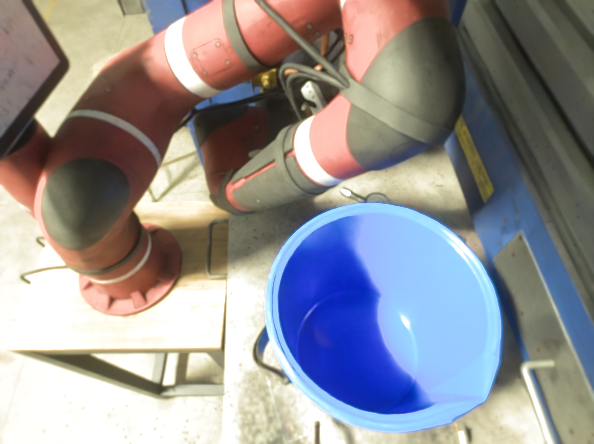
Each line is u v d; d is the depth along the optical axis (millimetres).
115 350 714
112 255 602
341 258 599
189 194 1969
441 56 317
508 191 523
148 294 745
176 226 837
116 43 2667
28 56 439
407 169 872
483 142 580
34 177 470
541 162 476
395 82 319
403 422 370
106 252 578
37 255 1802
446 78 316
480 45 600
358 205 502
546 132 464
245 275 744
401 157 367
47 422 1430
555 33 440
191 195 1966
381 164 382
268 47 457
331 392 623
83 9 2904
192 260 793
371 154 369
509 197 522
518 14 500
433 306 572
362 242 566
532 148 491
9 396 1480
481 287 445
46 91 472
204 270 780
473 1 614
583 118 405
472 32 621
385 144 351
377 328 676
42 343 710
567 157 436
